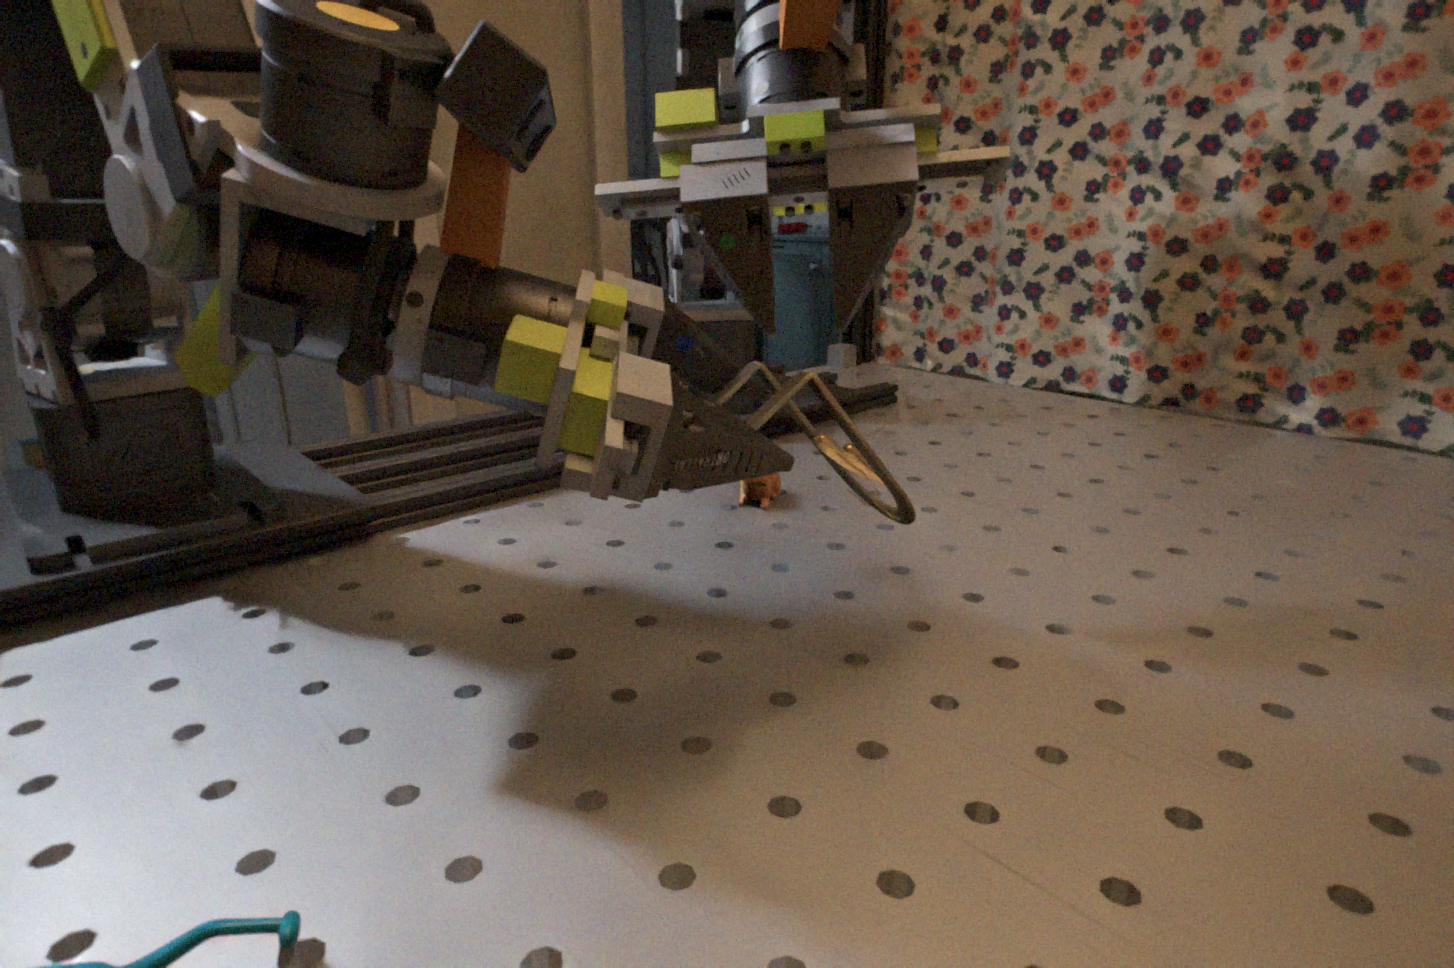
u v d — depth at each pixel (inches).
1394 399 30.37
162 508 20.40
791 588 19.33
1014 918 10.43
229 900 10.76
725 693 15.23
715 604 18.59
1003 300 39.69
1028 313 39.06
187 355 13.38
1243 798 12.49
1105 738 13.90
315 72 10.89
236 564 20.54
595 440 12.32
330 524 21.83
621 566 20.55
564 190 63.51
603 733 14.10
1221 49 31.83
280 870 11.24
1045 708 14.73
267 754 13.61
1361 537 22.05
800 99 16.19
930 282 42.74
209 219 13.86
